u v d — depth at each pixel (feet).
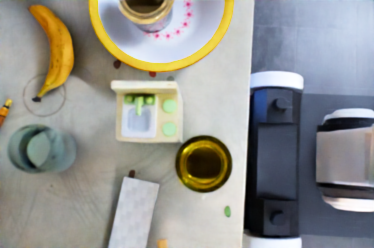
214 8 1.830
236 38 1.911
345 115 2.354
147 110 1.600
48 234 1.847
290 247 3.704
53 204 1.862
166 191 1.841
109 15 1.847
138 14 1.693
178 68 1.747
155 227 1.824
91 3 1.802
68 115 1.911
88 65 1.935
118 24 1.873
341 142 2.279
